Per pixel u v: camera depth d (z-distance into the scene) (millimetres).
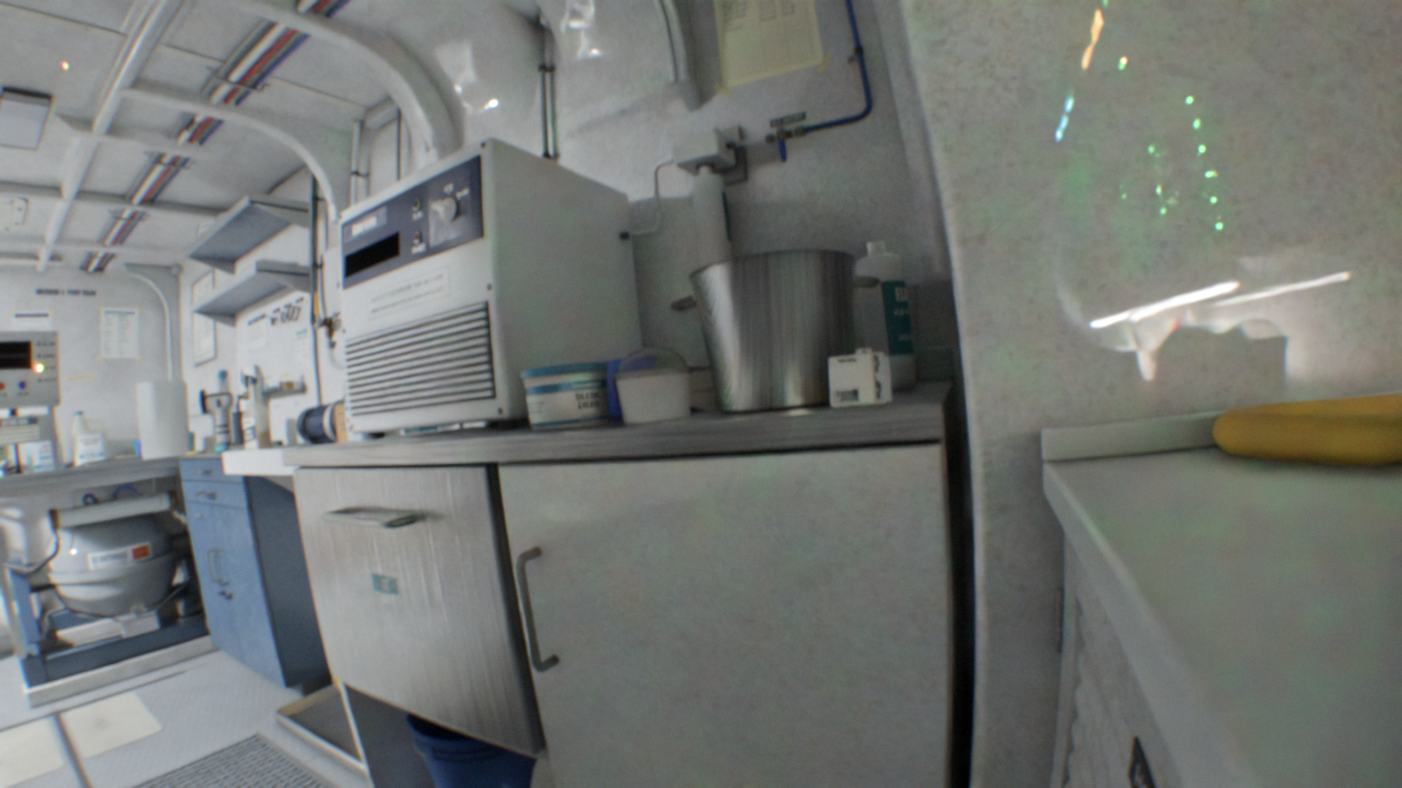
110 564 1731
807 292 609
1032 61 370
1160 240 342
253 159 1734
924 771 485
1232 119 308
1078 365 374
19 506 1791
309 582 1746
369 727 988
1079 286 371
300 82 1374
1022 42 372
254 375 1505
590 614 643
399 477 782
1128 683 181
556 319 978
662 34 1208
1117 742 196
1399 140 244
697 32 1184
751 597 556
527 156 933
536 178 953
